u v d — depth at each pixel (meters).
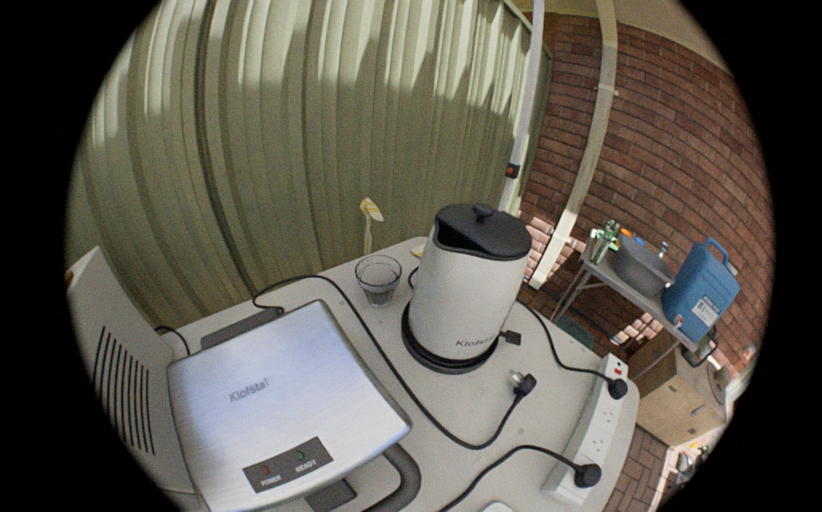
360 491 0.120
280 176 0.413
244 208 0.381
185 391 0.088
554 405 0.223
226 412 0.101
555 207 1.265
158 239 0.215
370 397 0.167
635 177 0.751
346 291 0.404
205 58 0.134
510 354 0.313
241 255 0.401
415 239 0.602
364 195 0.585
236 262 0.409
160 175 0.184
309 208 0.486
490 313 0.216
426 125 0.620
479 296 0.204
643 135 0.617
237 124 0.279
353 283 0.426
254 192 0.381
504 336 0.303
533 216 1.433
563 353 0.308
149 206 0.178
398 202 0.720
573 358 0.296
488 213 0.203
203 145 0.243
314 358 0.186
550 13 0.624
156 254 0.214
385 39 0.370
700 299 0.247
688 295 0.301
